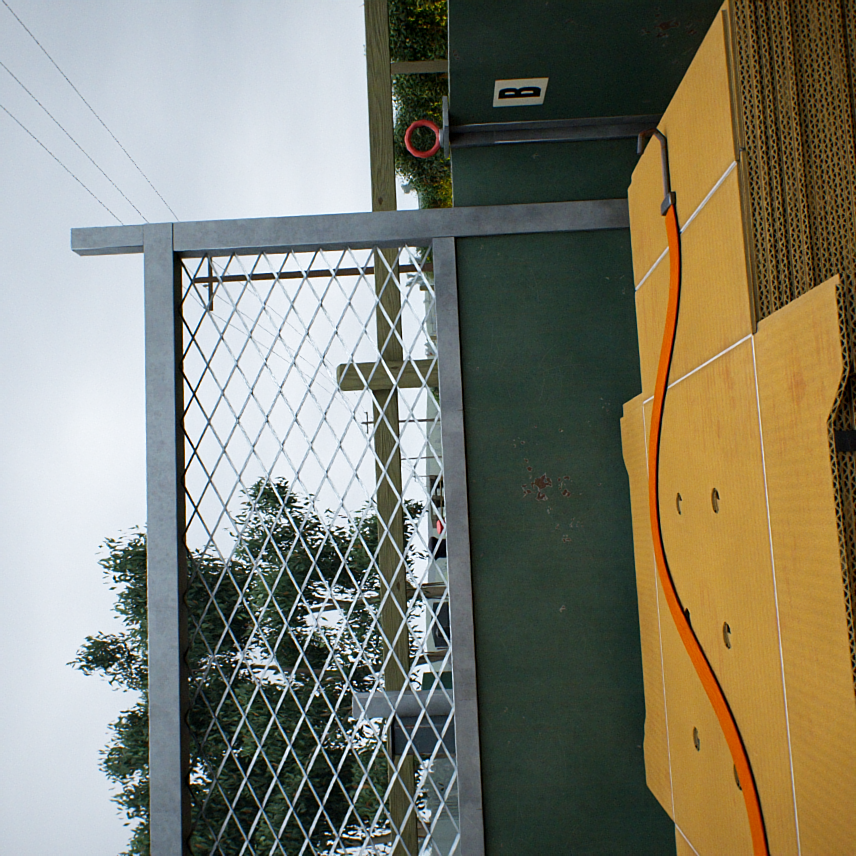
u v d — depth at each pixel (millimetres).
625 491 1032
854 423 461
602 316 1055
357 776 42771
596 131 1070
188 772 1023
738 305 588
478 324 1057
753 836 598
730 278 602
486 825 997
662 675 861
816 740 492
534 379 1049
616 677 1010
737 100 586
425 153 1093
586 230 1064
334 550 44919
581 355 1050
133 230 1078
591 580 1023
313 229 1069
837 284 444
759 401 557
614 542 1026
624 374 1047
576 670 1012
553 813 997
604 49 889
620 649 1014
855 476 461
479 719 1010
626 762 1000
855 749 444
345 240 1066
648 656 921
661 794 888
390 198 2763
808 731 503
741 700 620
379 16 2826
